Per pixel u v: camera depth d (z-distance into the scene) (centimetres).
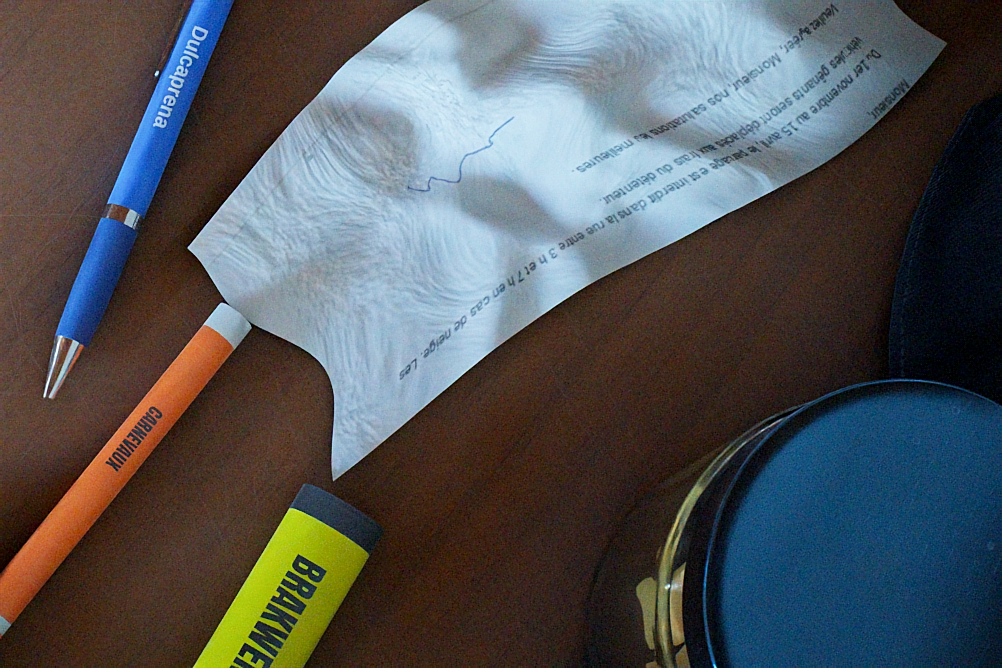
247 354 49.6
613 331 50.1
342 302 50.0
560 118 49.8
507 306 49.7
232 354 49.6
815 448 38.7
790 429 38.8
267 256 50.1
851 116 51.3
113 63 51.9
